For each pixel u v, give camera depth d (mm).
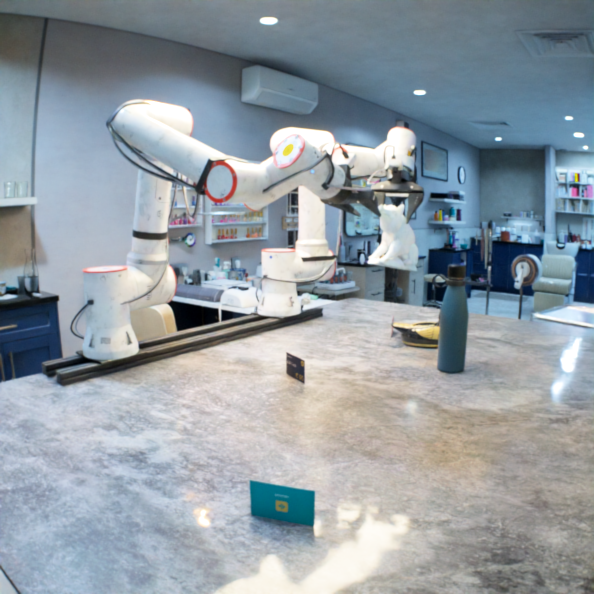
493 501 612
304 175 957
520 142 7394
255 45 3424
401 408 970
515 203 8347
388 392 1062
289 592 455
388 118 5746
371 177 1330
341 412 956
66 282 2842
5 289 2269
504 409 937
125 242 3165
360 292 4829
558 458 711
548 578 433
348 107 5045
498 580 447
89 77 2735
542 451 742
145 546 520
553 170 7520
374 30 3052
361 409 970
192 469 721
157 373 1175
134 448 778
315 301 3003
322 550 531
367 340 1504
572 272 6105
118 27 2785
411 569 486
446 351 1175
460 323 1155
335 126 4894
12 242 2513
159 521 576
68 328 2884
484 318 1808
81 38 2618
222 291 2968
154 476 692
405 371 1204
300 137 933
